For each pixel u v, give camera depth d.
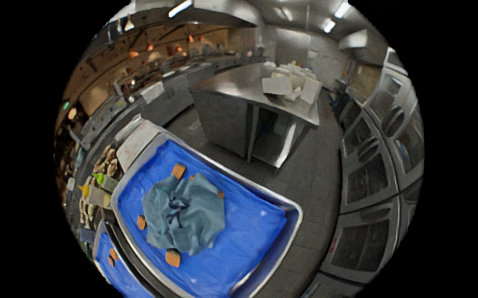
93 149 0.454
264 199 0.227
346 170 0.890
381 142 0.380
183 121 1.719
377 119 0.438
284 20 1.532
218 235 0.189
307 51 1.291
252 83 0.763
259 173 1.166
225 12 0.763
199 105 0.875
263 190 0.205
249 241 0.180
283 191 1.037
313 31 1.617
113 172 0.232
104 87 1.596
